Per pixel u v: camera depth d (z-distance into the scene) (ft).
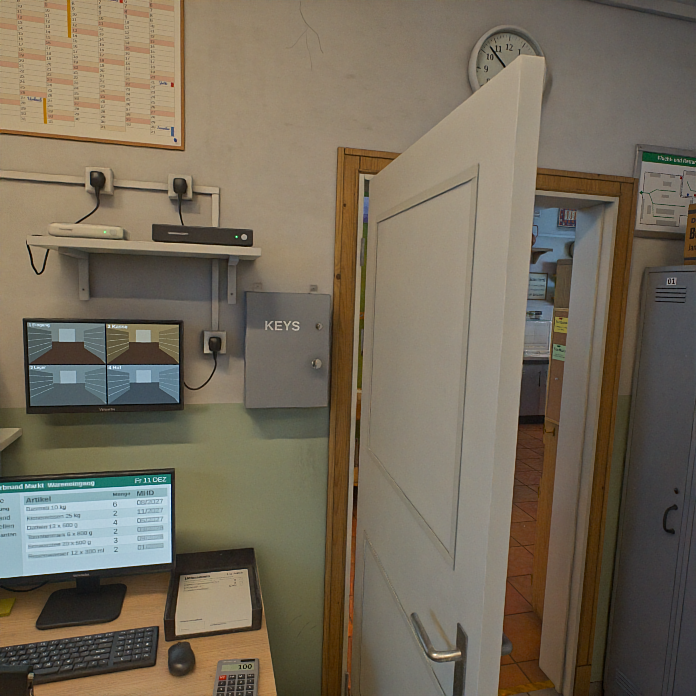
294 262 5.541
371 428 5.377
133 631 4.490
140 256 5.160
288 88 5.308
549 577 7.616
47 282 4.985
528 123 2.570
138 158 5.046
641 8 6.113
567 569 7.168
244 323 5.465
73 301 5.061
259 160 5.325
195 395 5.458
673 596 6.137
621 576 6.922
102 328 4.874
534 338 24.698
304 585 6.027
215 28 5.072
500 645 2.914
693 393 5.890
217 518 5.677
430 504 3.671
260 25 5.169
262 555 5.856
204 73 5.097
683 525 6.010
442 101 5.722
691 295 5.918
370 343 5.455
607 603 7.173
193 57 5.056
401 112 5.625
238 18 5.112
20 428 5.055
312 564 6.019
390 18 5.473
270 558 5.884
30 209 4.874
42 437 5.142
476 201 2.977
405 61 5.567
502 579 2.864
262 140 5.308
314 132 5.425
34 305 4.982
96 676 4.075
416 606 3.943
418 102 5.657
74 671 4.059
